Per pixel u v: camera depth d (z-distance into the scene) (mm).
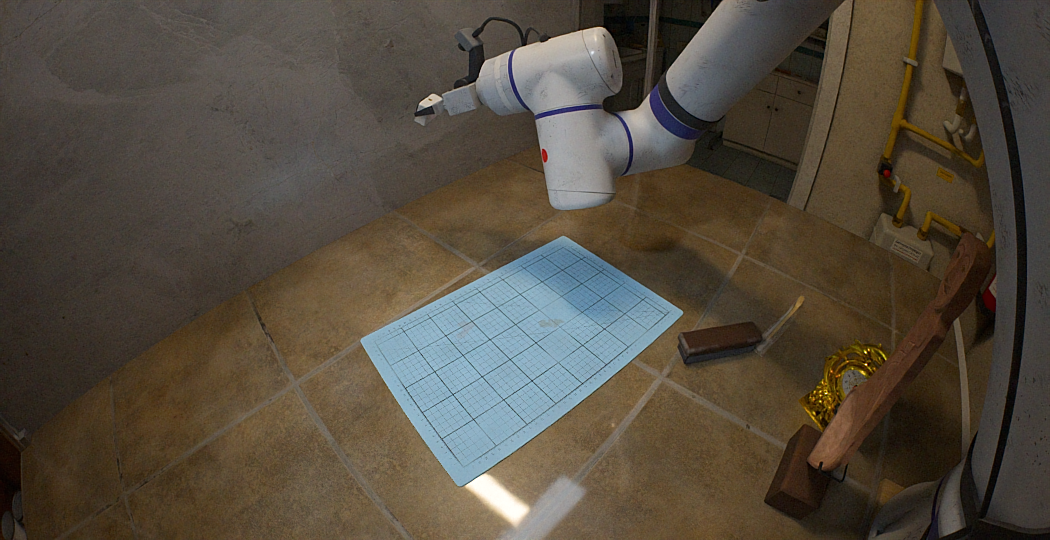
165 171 493
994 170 84
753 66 359
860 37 787
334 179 777
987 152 89
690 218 872
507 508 391
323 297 684
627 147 537
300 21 575
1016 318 61
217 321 622
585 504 391
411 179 933
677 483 400
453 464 435
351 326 627
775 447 416
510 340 600
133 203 460
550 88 504
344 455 438
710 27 372
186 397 475
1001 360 82
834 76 908
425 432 471
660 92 486
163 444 395
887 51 740
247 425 455
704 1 2931
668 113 489
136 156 439
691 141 524
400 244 815
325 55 645
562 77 495
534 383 535
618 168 553
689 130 494
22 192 260
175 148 495
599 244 798
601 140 523
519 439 464
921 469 309
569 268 736
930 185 798
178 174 515
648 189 985
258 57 548
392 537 355
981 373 653
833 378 412
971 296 155
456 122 963
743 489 378
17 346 273
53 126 286
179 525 301
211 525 318
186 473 369
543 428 476
